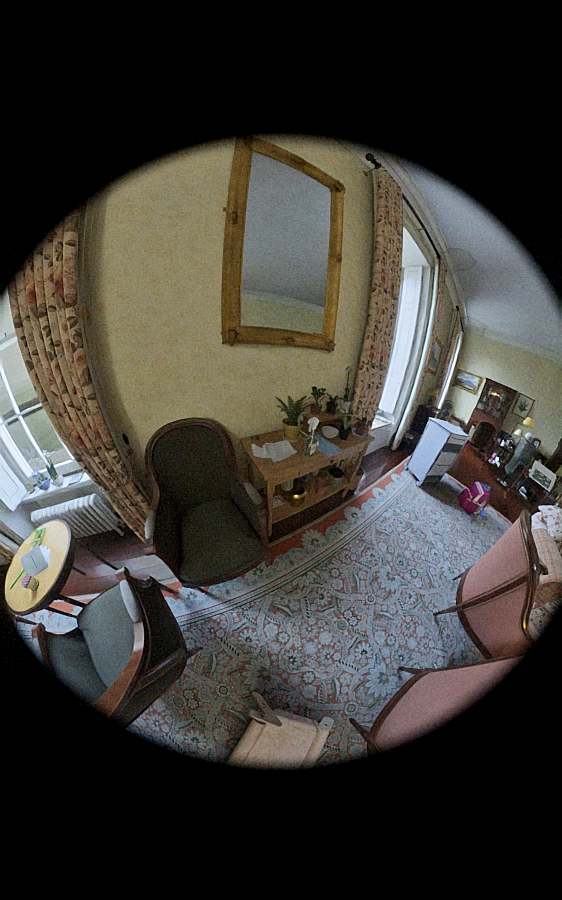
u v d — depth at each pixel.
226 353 0.755
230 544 0.758
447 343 2.234
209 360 0.732
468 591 0.409
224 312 0.591
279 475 0.815
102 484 0.576
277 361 0.921
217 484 1.009
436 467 1.512
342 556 1.079
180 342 0.609
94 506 0.749
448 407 3.657
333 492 1.394
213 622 0.644
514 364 1.483
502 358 1.746
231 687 0.324
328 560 1.058
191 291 0.490
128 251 0.224
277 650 0.539
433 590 0.702
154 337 0.530
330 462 1.060
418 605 0.647
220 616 0.684
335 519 1.383
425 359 1.599
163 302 0.459
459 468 2.087
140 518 0.793
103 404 0.490
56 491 0.602
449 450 1.419
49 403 0.273
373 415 1.459
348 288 0.802
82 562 0.644
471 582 0.430
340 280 0.745
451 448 1.472
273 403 1.075
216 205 0.234
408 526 1.254
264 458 0.892
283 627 0.662
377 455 2.331
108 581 0.637
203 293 0.522
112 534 0.966
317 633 0.623
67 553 0.339
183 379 0.715
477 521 1.121
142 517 0.800
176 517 0.827
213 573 0.633
